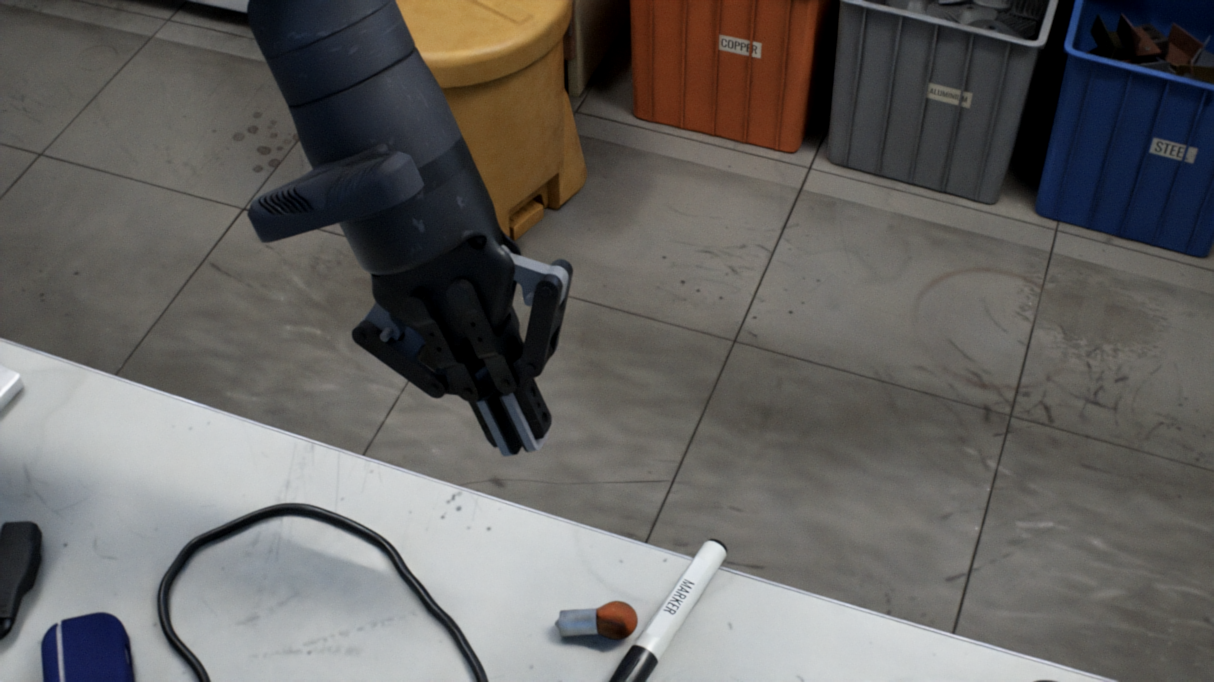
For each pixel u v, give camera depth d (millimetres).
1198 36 2551
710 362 2160
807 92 2387
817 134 2504
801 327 2207
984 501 1992
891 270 2287
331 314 2224
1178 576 1905
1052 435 2067
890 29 2218
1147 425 2079
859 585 1904
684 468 2032
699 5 2312
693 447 2056
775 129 2441
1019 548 1939
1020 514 1976
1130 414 2092
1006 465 2032
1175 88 2104
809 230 2347
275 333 2199
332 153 727
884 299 2246
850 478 2019
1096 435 2067
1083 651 1831
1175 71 2495
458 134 755
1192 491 1999
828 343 2186
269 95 2578
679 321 2215
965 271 2286
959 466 2032
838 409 2101
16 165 2459
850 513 1980
